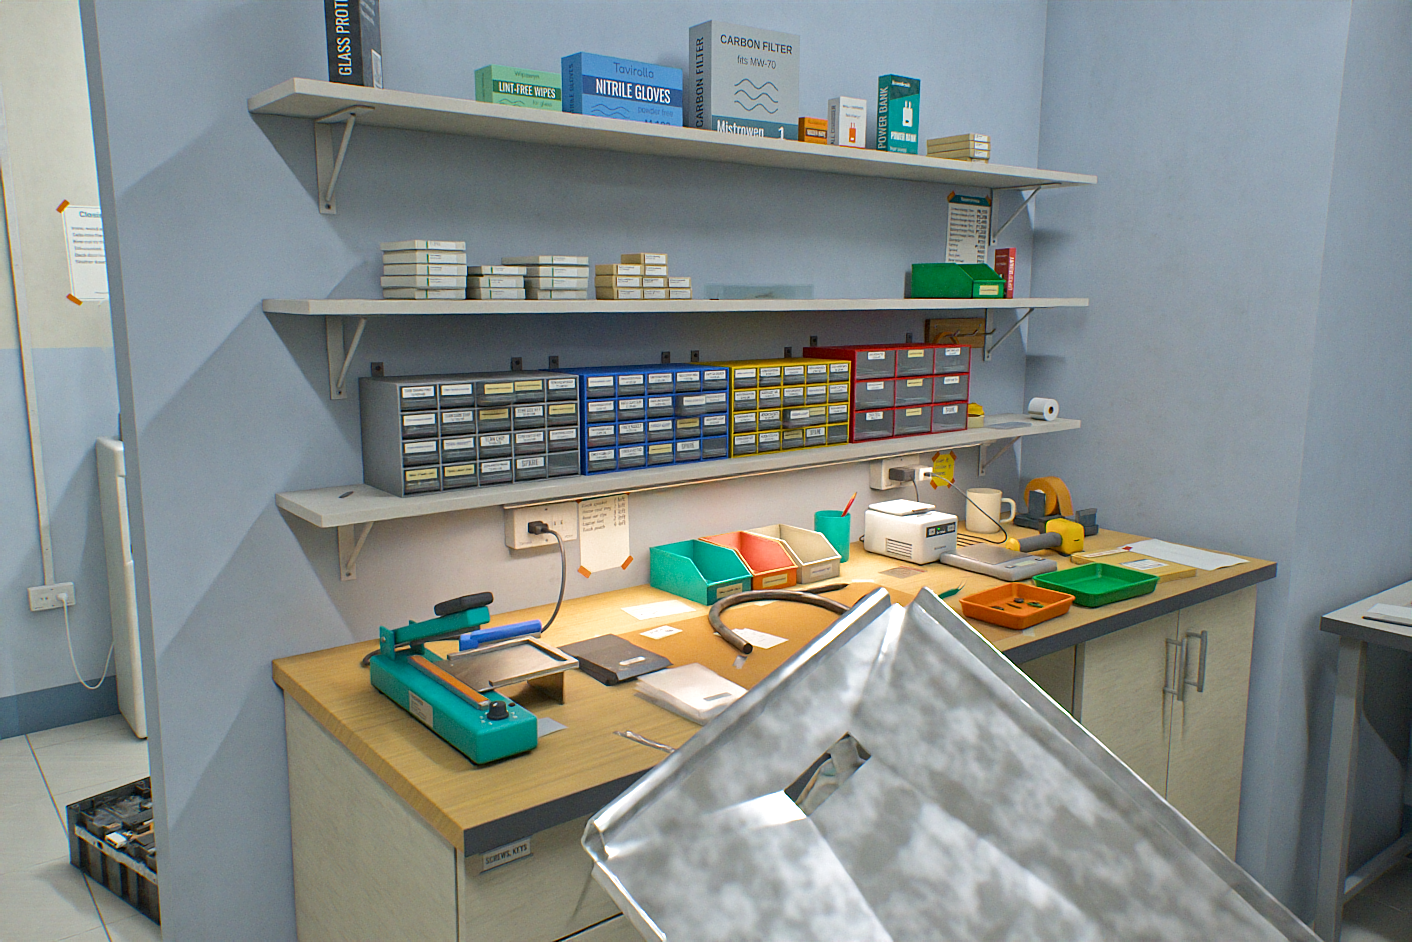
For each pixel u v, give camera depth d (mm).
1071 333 2556
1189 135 2293
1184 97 2295
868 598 826
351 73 1417
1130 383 2451
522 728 1252
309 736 1514
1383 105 2184
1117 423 2486
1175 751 2095
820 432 2039
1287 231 2159
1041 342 2623
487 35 1680
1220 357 2286
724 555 1978
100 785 3173
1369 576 2477
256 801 1614
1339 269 2167
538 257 1611
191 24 1426
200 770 1558
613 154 1848
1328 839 2325
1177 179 2322
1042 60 2543
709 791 698
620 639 1631
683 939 634
